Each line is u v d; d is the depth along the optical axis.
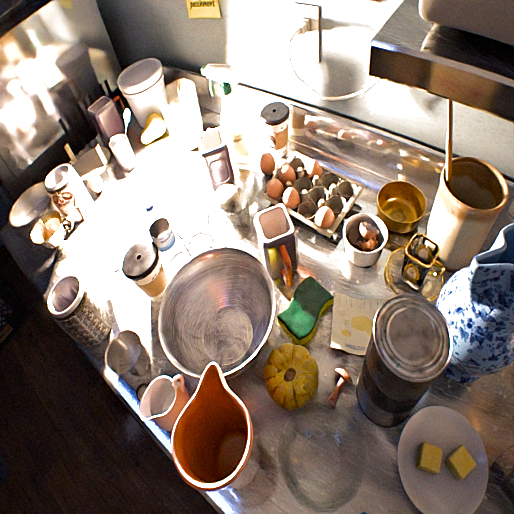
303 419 0.547
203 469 0.453
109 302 0.677
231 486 0.404
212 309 0.679
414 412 0.522
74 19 1.004
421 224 0.717
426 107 0.674
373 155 0.791
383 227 0.669
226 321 0.666
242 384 0.595
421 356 0.376
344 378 0.543
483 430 0.485
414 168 0.737
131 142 1.076
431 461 0.451
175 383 0.520
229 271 0.668
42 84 0.997
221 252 0.640
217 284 0.678
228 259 0.650
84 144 1.204
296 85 0.865
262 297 0.636
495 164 0.643
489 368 0.434
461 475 0.433
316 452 0.517
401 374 0.368
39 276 0.823
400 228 0.688
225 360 0.623
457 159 0.586
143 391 0.616
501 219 0.661
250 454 0.386
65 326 0.615
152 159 1.004
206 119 1.072
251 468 0.442
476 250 0.597
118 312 0.723
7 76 0.896
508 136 0.591
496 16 0.196
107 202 0.932
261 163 0.847
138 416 0.593
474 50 0.230
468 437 0.475
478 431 0.486
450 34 0.248
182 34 1.014
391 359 0.380
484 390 0.517
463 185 0.623
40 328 1.862
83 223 0.902
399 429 0.513
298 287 0.652
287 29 0.773
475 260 0.375
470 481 0.445
